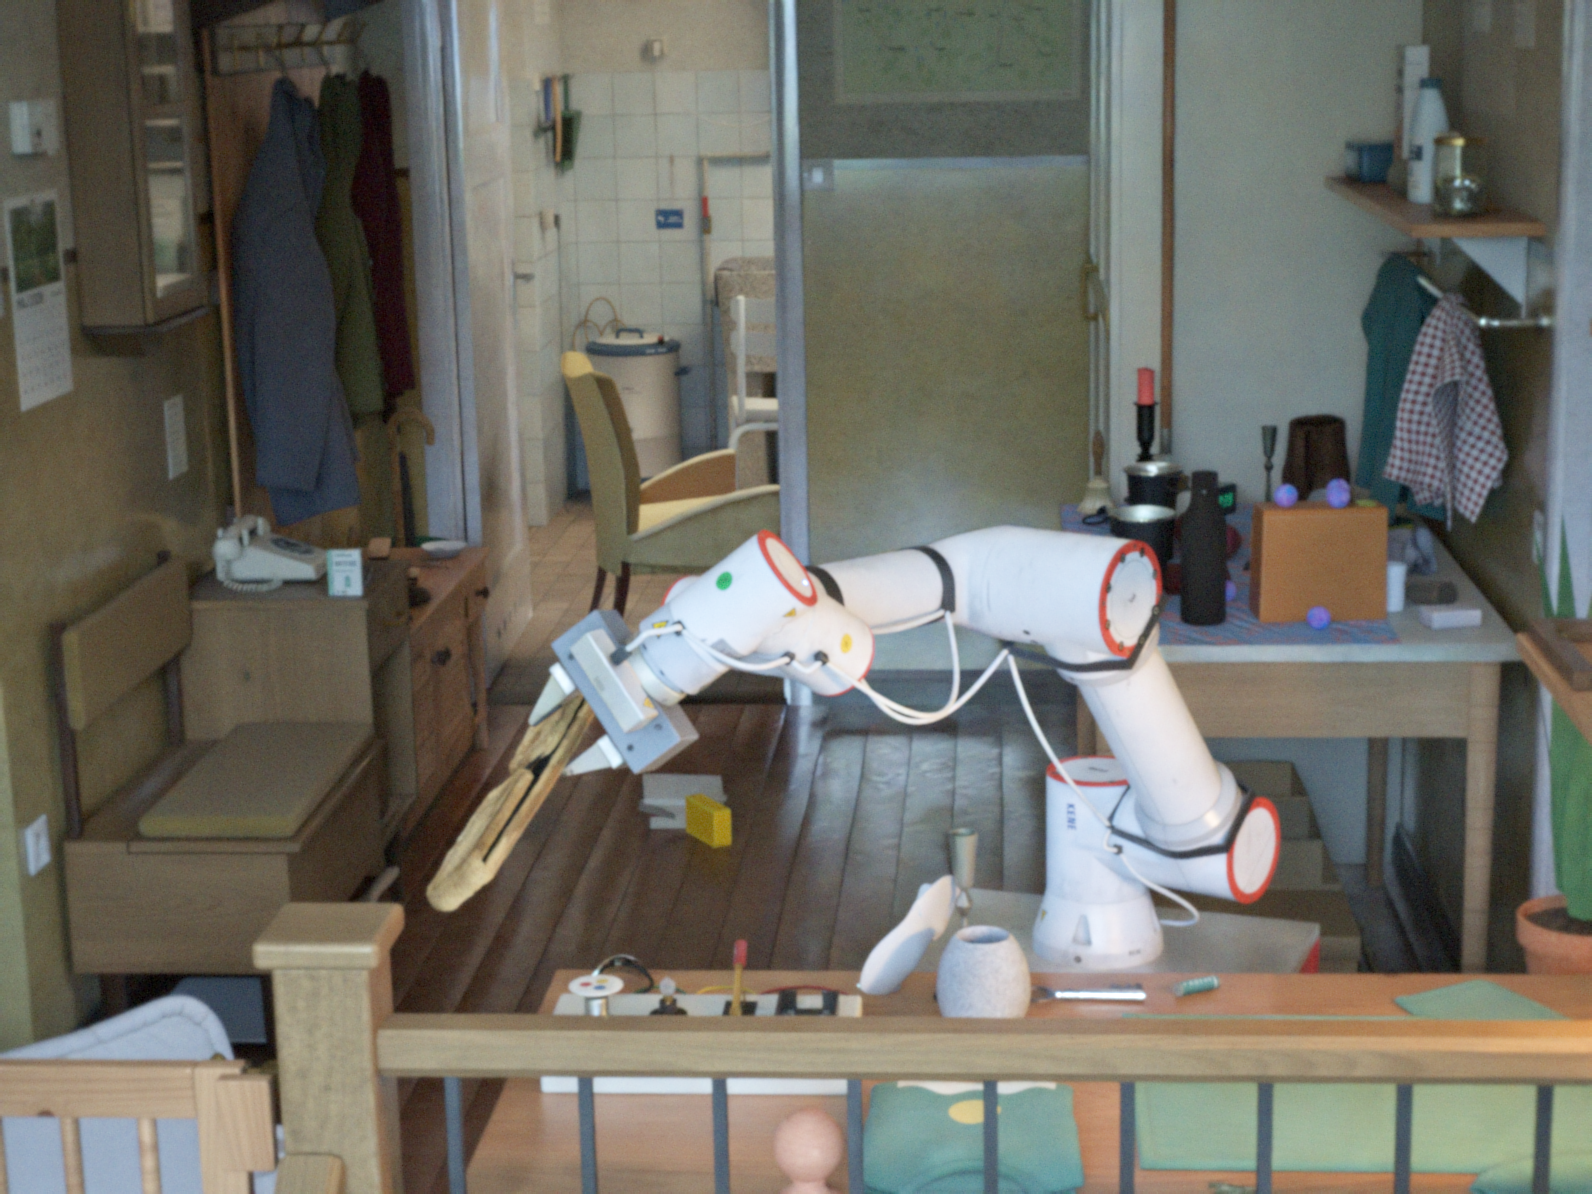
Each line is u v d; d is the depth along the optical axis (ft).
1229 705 13.771
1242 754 18.016
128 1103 7.278
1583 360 12.638
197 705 16.536
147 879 14.579
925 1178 7.599
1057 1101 8.025
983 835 18.919
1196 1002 8.969
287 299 17.604
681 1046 7.070
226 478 17.911
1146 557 8.717
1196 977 9.196
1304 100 17.040
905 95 21.394
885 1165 7.646
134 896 14.607
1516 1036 6.931
